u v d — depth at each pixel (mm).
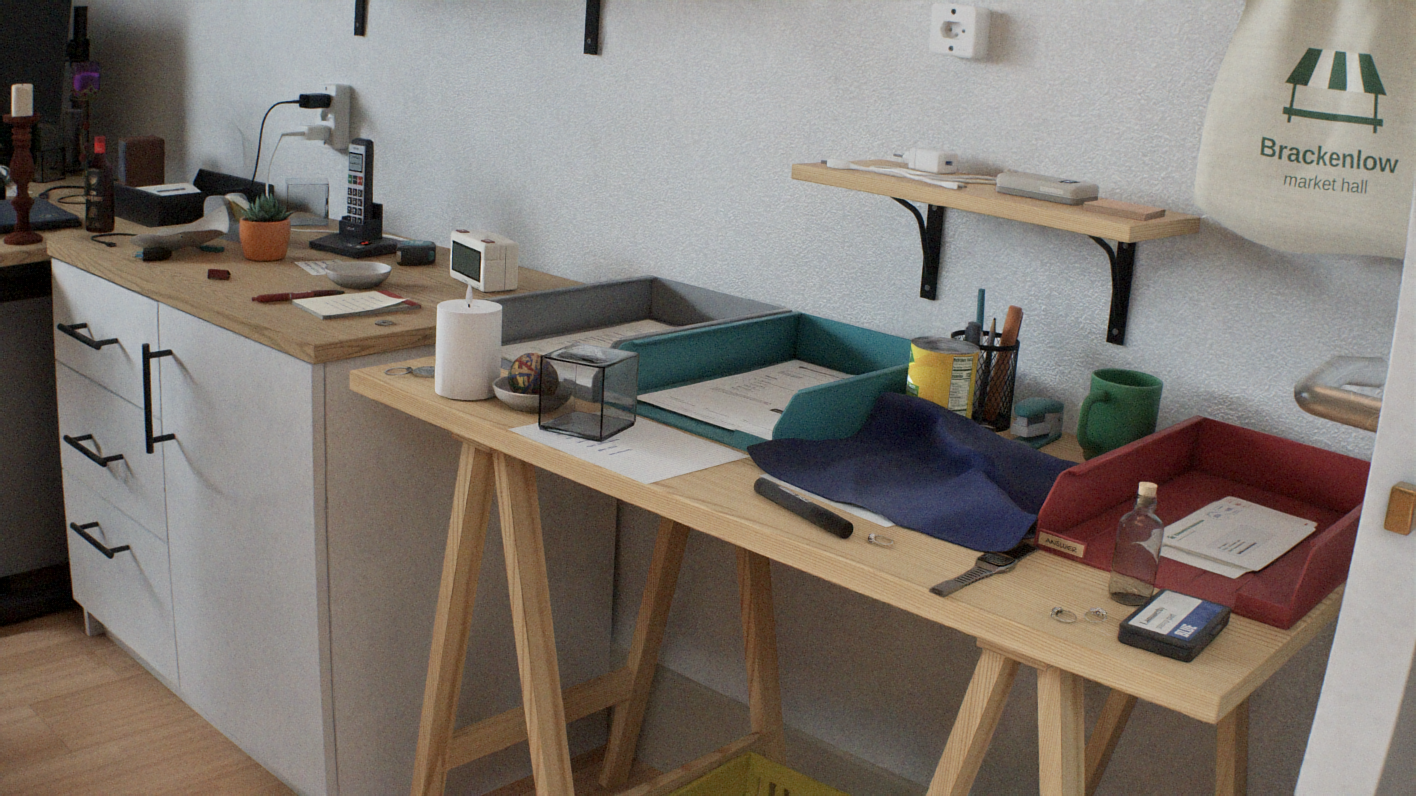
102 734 2189
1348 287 1421
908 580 1201
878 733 1961
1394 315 1389
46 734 2161
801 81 1881
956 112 1727
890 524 1326
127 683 2368
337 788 1940
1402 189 1285
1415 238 545
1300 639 1137
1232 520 1362
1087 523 1347
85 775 2061
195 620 2123
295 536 1857
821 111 1867
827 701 2016
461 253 2126
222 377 1933
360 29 2525
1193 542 1297
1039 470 1486
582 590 2212
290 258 2258
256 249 2209
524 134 2270
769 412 1635
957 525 1316
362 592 1898
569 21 2162
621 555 2264
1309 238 1362
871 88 1807
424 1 2398
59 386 2380
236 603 2013
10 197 2893
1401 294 554
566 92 2190
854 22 1807
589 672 2266
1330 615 1197
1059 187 1514
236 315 1872
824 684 2015
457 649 1783
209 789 2076
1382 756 584
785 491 1350
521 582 1634
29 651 2432
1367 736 588
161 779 2084
